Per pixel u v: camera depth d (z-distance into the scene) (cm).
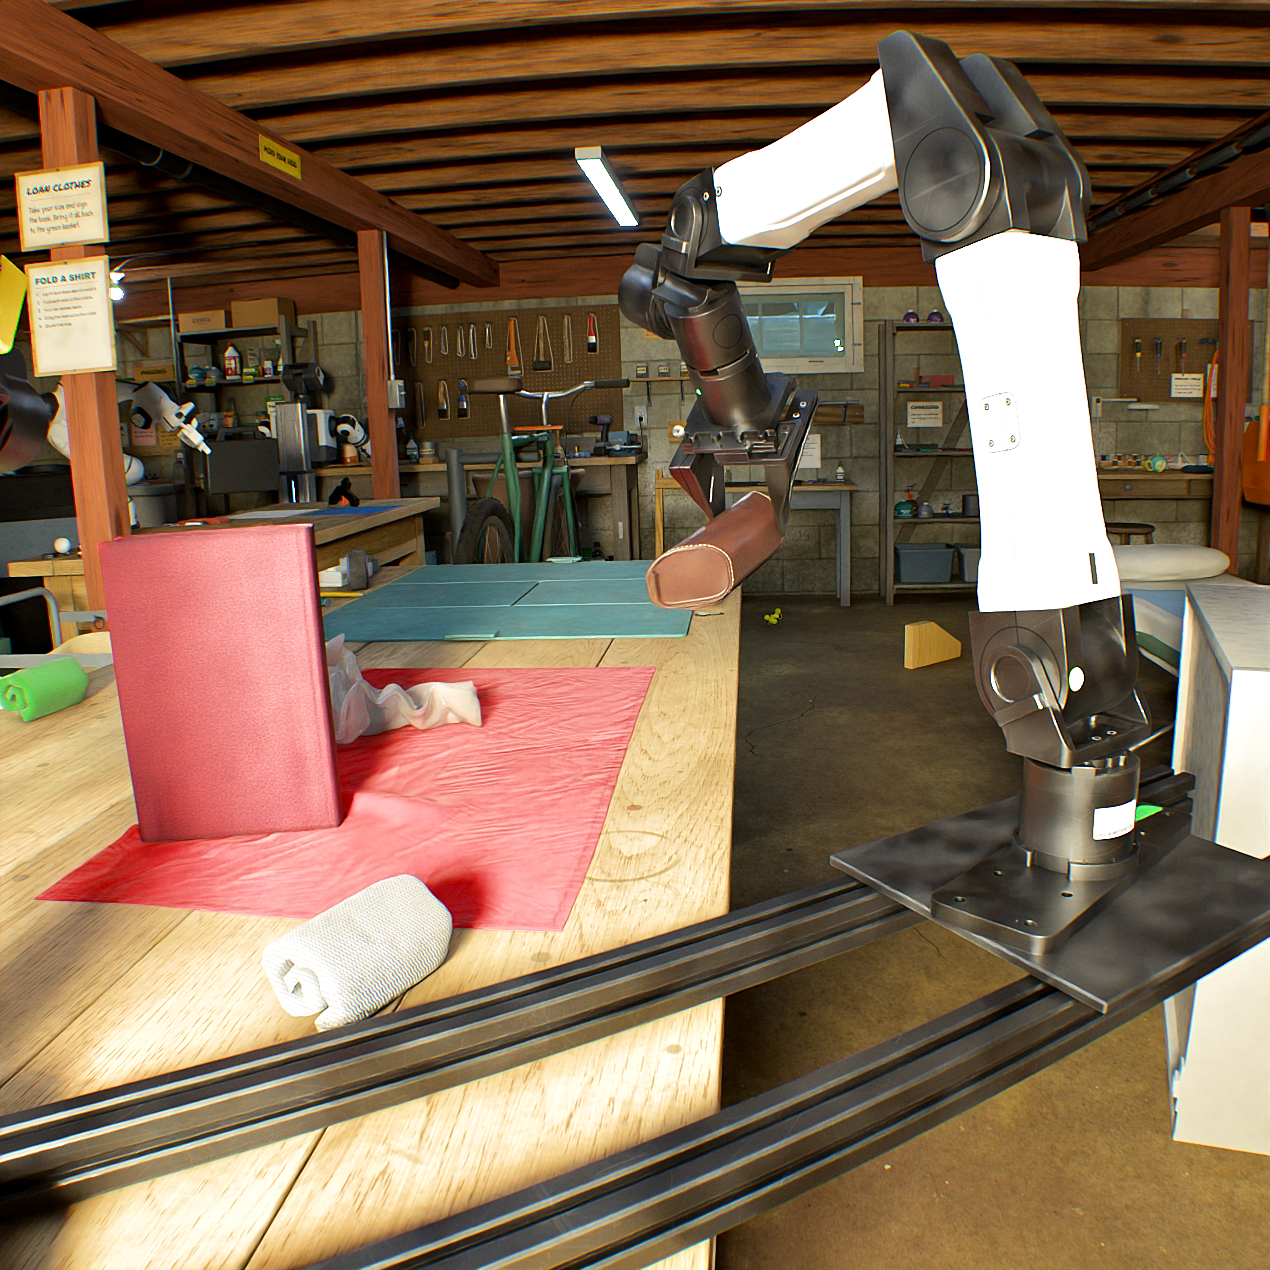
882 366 586.4
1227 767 133.3
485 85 305.9
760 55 261.3
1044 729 50.8
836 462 608.4
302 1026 48.7
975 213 49.2
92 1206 36.1
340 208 358.1
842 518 576.7
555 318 601.0
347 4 228.7
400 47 267.6
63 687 106.2
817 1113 37.2
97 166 209.9
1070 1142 147.9
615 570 193.4
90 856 69.1
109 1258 33.6
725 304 73.6
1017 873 52.9
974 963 202.4
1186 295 570.9
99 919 59.7
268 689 70.9
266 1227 35.7
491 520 269.9
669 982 48.8
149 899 62.3
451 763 87.8
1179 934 47.3
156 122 239.2
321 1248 34.4
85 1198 36.3
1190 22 249.9
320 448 506.1
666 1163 35.3
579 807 77.0
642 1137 40.5
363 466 569.7
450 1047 43.3
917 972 200.4
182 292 616.5
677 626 140.5
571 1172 34.4
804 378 599.7
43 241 214.3
